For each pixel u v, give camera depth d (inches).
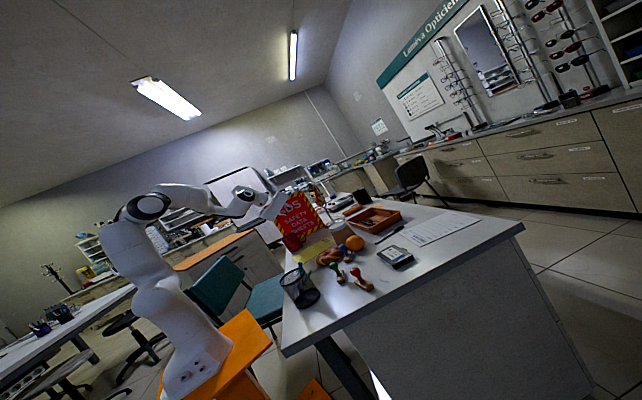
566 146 47.54
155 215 26.31
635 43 39.11
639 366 26.00
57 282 156.33
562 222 55.12
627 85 39.40
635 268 36.94
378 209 41.39
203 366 25.04
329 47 129.37
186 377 24.23
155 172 163.06
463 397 21.90
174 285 25.43
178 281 27.79
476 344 21.91
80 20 60.15
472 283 21.60
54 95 80.18
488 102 70.47
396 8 80.82
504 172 64.53
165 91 104.67
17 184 129.54
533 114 51.58
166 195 29.69
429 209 34.10
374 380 37.34
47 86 75.41
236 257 80.93
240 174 156.37
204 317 27.84
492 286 21.94
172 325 24.87
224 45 92.01
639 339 28.27
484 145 65.08
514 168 61.05
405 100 103.56
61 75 73.65
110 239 24.10
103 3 58.56
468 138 67.92
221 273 48.85
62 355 120.61
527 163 57.07
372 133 155.76
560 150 48.94
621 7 35.72
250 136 172.00
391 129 131.29
